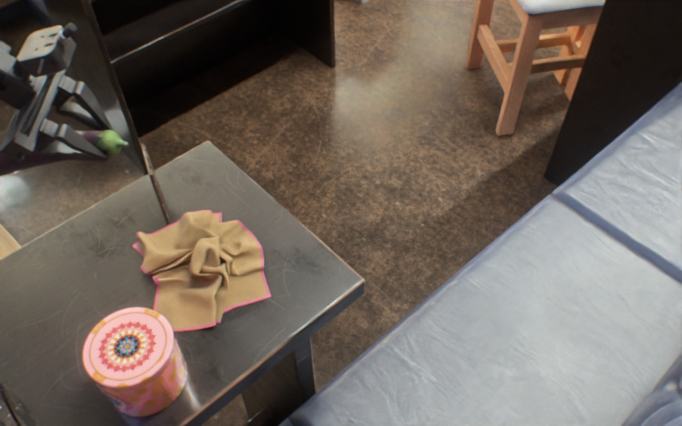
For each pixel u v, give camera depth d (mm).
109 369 787
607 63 2022
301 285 972
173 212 1063
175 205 1072
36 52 677
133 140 2374
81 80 2461
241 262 997
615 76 2026
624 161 1550
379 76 2902
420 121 2717
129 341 810
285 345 914
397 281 2212
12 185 2496
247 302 952
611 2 1897
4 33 3114
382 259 2270
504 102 2533
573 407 1166
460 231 2348
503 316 1284
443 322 1276
